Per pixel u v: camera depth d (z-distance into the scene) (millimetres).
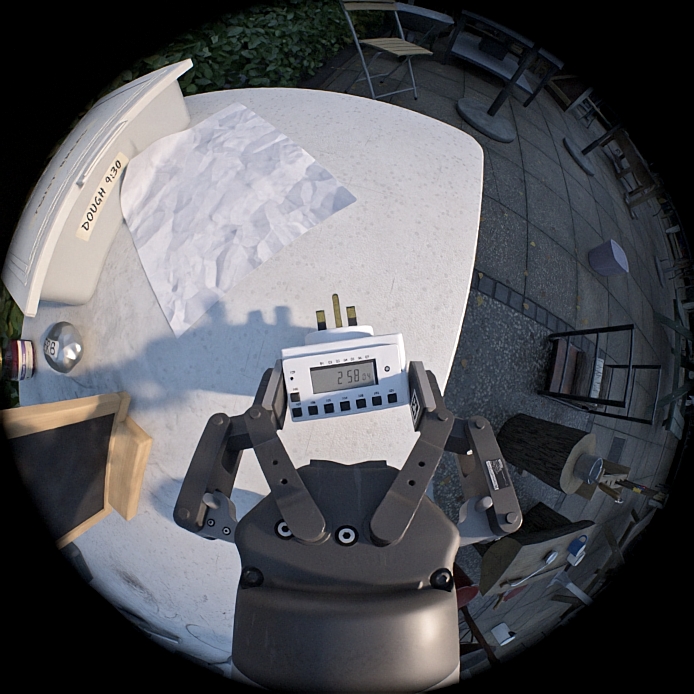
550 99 1296
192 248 198
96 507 132
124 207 180
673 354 1232
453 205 220
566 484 539
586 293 1070
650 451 1164
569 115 1313
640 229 1286
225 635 168
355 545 64
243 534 64
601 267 1004
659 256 1354
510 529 60
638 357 1129
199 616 169
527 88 941
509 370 996
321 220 207
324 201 209
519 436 832
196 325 197
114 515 173
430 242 215
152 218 195
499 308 1004
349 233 210
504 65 962
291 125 212
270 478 78
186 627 159
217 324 199
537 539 567
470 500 79
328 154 213
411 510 67
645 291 1197
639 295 1171
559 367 914
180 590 172
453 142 226
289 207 206
